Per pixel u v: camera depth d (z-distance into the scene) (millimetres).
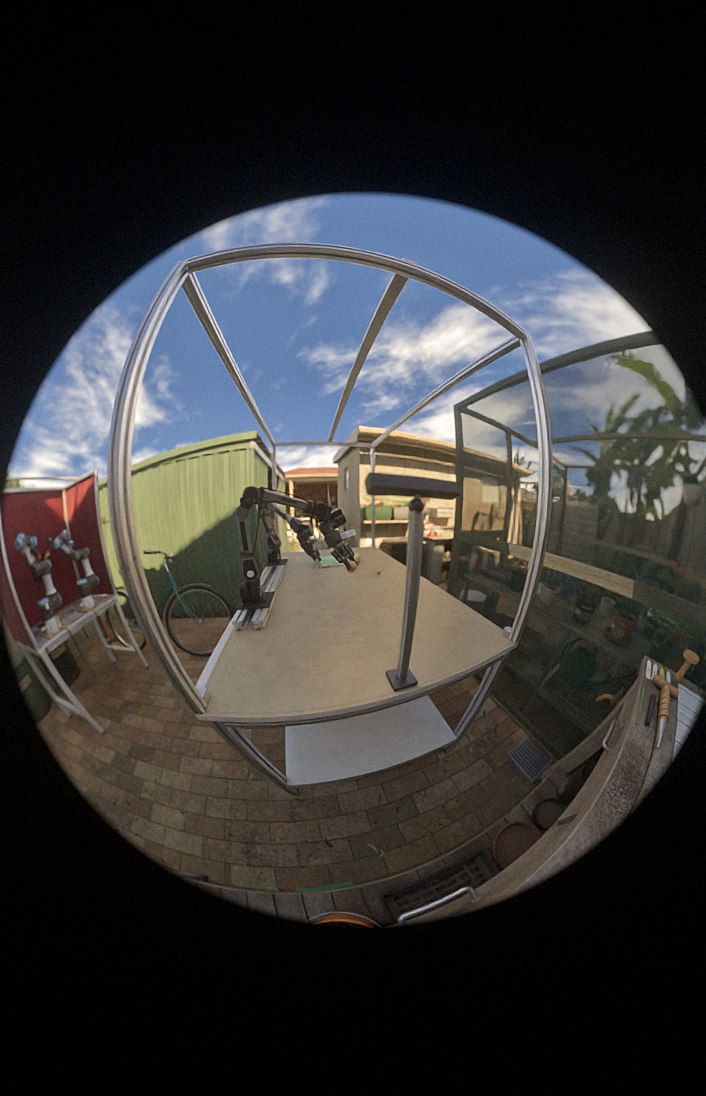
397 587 943
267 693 351
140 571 185
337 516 798
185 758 487
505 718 838
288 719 308
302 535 1125
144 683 835
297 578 1065
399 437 2400
